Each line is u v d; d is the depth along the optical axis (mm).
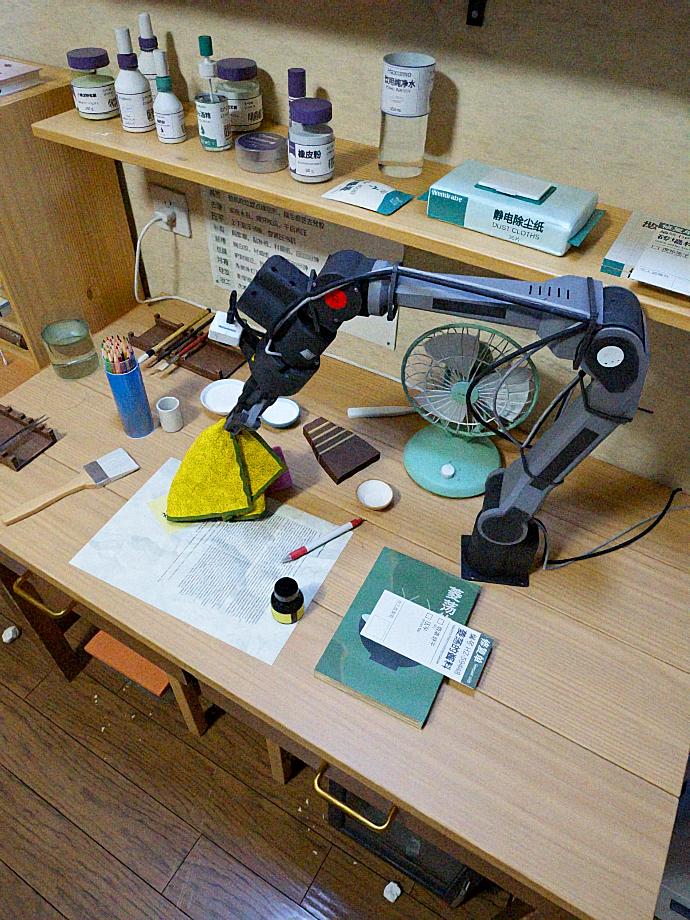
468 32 770
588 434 675
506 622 843
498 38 757
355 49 854
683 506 989
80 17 1053
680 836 956
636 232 719
